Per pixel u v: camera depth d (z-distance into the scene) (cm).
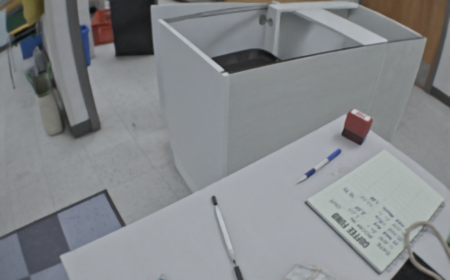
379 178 56.2
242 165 109.1
